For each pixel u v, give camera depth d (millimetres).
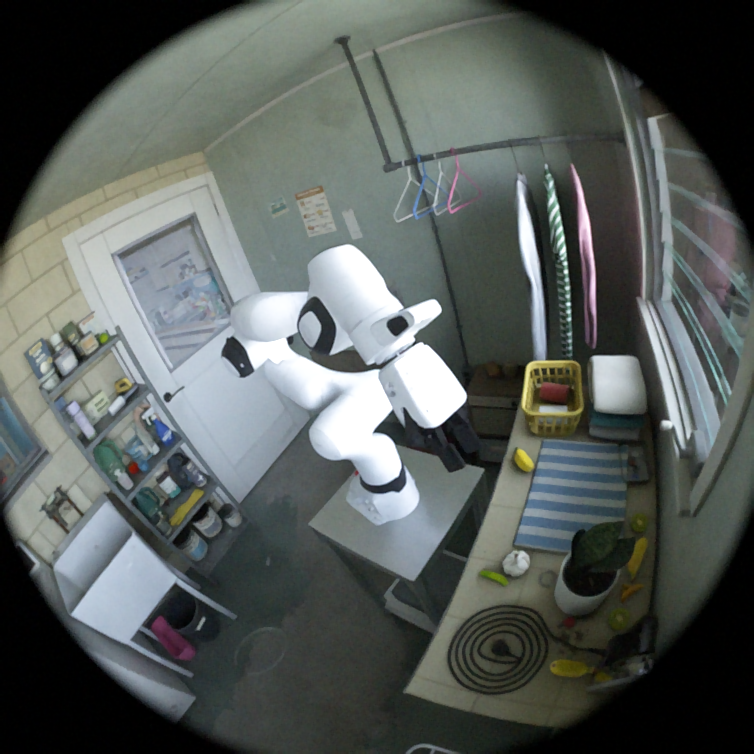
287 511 2179
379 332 460
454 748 761
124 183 1430
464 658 514
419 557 811
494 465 1999
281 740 893
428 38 975
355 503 1012
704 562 287
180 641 1422
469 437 505
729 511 256
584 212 818
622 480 700
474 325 1838
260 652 1348
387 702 1029
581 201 807
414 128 1316
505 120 1118
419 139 1344
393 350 476
